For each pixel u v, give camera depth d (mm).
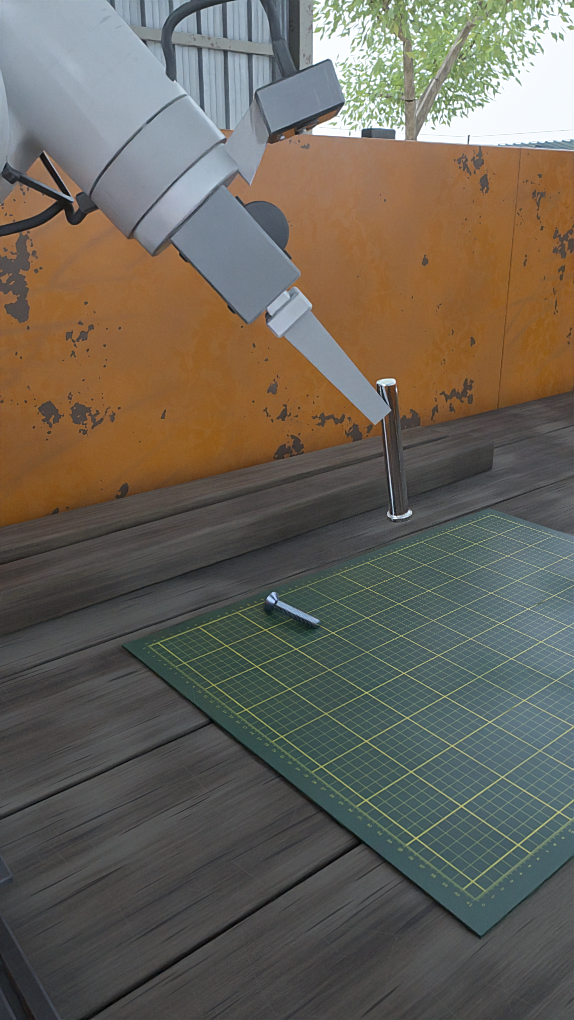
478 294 1600
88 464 1165
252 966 474
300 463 1217
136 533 963
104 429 1166
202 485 1124
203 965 474
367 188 1347
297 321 435
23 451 1098
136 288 1135
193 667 773
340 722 691
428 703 716
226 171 412
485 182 1523
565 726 684
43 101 390
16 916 508
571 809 591
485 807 593
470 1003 451
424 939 491
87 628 850
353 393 461
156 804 601
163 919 505
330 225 1320
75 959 479
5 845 564
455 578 953
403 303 1476
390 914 508
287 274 420
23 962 442
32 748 663
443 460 1247
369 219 1369
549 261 1715
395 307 1466
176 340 1199
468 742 665
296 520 1070
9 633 841
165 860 550
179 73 4965
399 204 1402
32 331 1060
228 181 434
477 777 624
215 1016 445
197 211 409
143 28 4696
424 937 492
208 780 626
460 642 815
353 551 1035
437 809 592
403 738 670
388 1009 448
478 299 1605
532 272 1689
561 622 853
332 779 623
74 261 1069
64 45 379
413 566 985
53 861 550
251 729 682
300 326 440
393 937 492
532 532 1084
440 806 595
